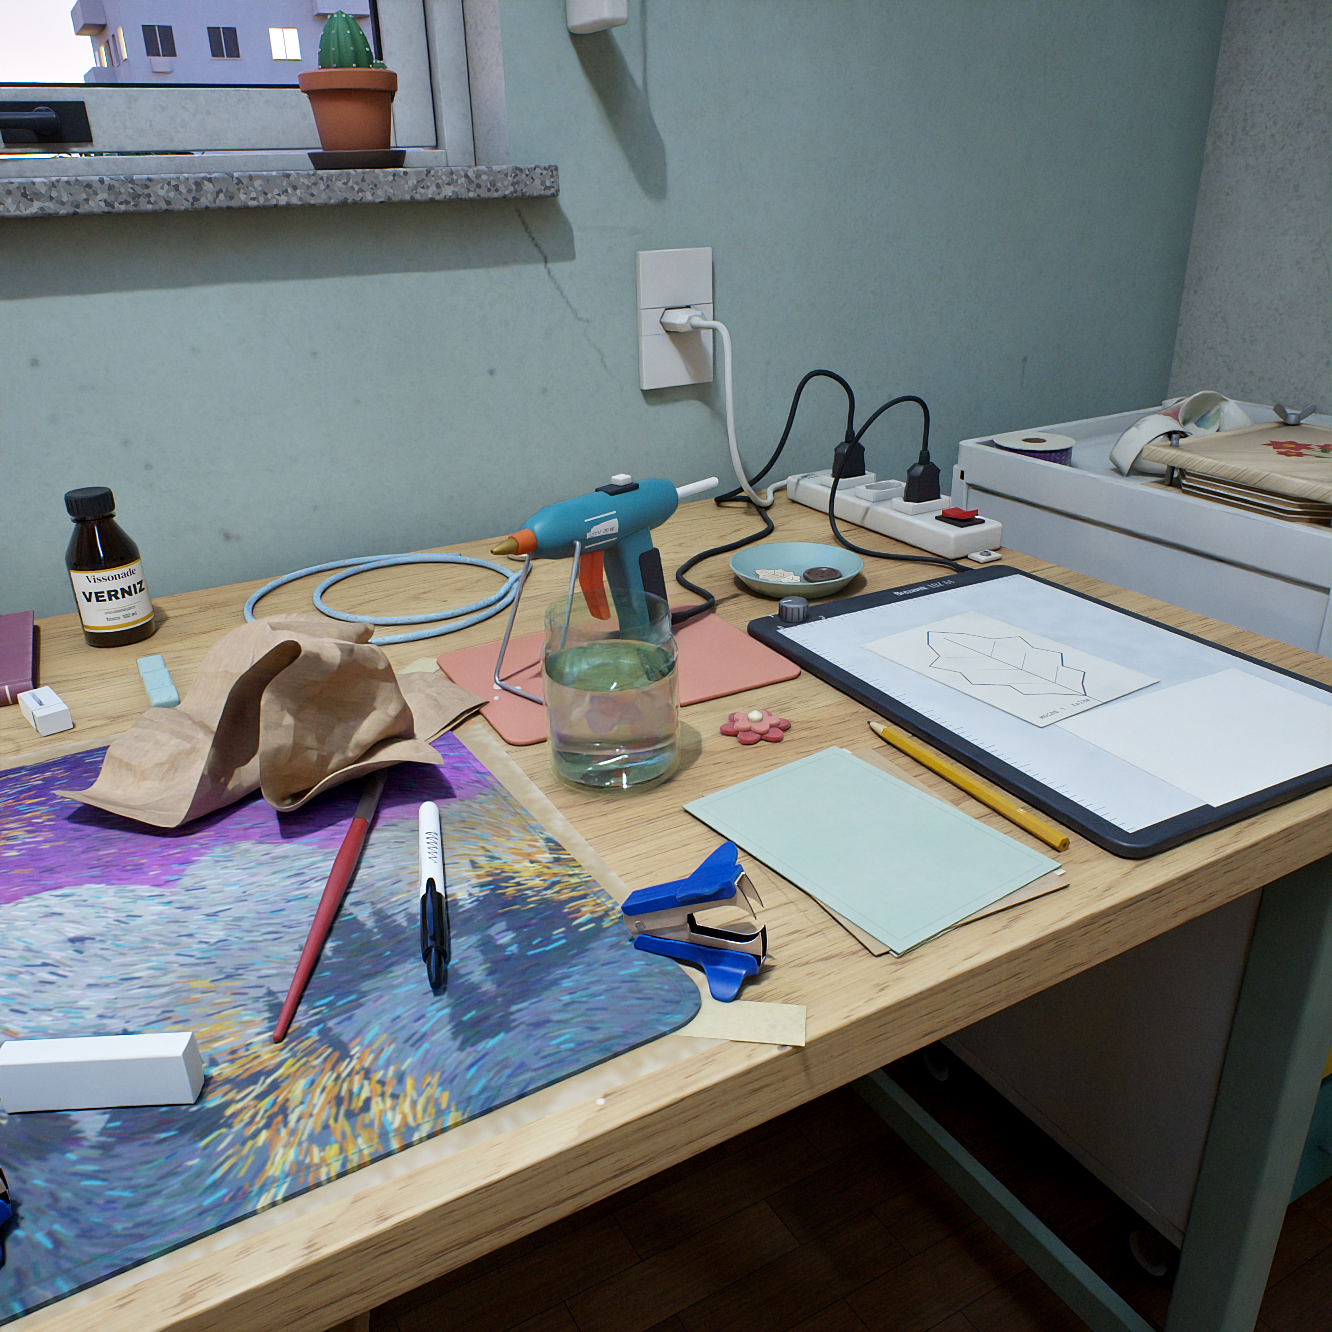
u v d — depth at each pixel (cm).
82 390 83.3
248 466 90.8
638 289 101.6
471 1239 37.1
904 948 46.4
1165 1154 105.9
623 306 102.0
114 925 49.3
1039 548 103.0
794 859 52.6
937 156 113.1
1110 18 117.8
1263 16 121.8
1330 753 59.1
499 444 100.7
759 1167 130.0
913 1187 126.9
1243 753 59.4
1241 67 125.0
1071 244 125.7
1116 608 79.0
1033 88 116.0
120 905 50.6
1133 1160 109.7
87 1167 37.2
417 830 55.8
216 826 56.6
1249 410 121.1
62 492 84.9
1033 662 70.7
